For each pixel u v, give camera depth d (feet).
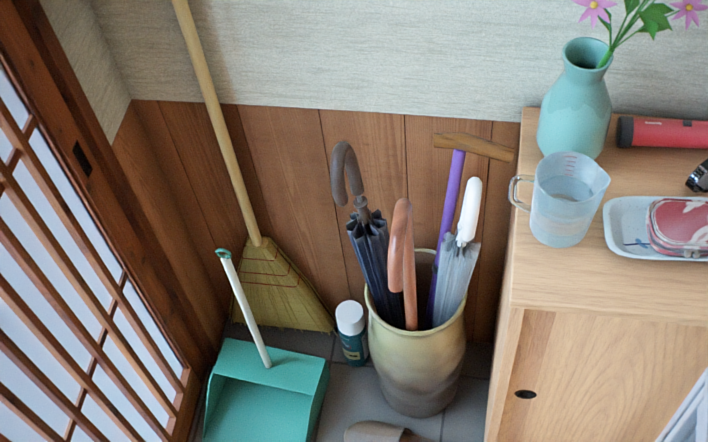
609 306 3.443
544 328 3.859
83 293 4.406
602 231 3.649
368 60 4.046
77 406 4.499
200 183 5.221
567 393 4.455
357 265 5.791
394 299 5.193
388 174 4.827
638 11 3.011
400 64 4.034
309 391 6.050
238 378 6.156
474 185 3.968
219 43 4.103
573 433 4.947
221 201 5.363
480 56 3.898
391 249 3.612
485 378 6.343
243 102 4.473
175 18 3.995
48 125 3.829
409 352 5.164
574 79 3.356
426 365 5.298
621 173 3.816
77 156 4.183
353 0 3.725
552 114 3.536
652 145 3.814
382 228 4.607
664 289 3.464
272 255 5.658
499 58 3.888
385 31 3.860
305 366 6.163
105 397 4.762
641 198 3.633
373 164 4.768
